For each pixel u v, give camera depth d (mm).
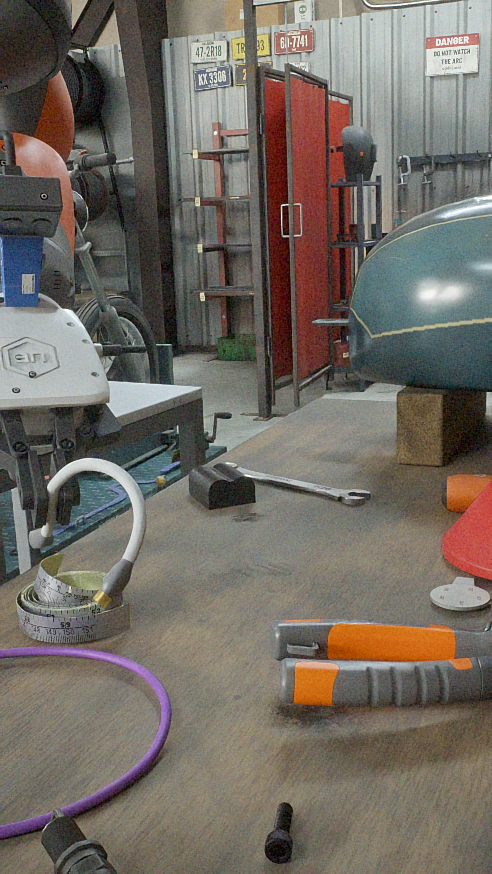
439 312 791
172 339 7791
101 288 3278
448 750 401
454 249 786
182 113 7385
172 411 1302
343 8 6865
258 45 6989
